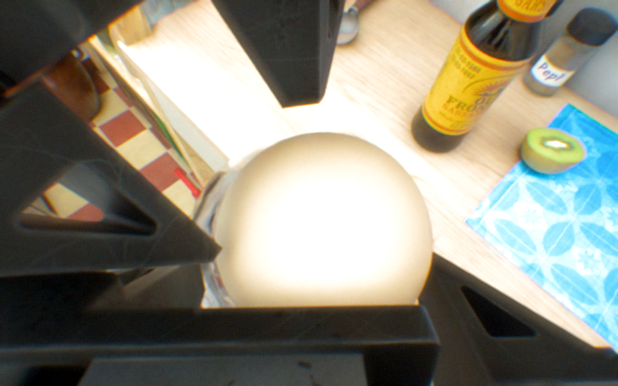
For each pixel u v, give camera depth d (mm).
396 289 79
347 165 82
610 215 347
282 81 102
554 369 70
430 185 357
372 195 78
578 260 325
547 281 315
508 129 396
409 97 411
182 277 93
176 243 66
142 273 87
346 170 80
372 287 76
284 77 100
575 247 331
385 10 482
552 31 406
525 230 337
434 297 98
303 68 94
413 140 382
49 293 56
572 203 352
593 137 395
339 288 74
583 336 296
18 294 56
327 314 52
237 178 94
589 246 332
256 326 50
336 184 78
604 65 389
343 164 82
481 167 370
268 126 381
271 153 91
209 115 383
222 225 89
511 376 69
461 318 83
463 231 335
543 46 424
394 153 373
